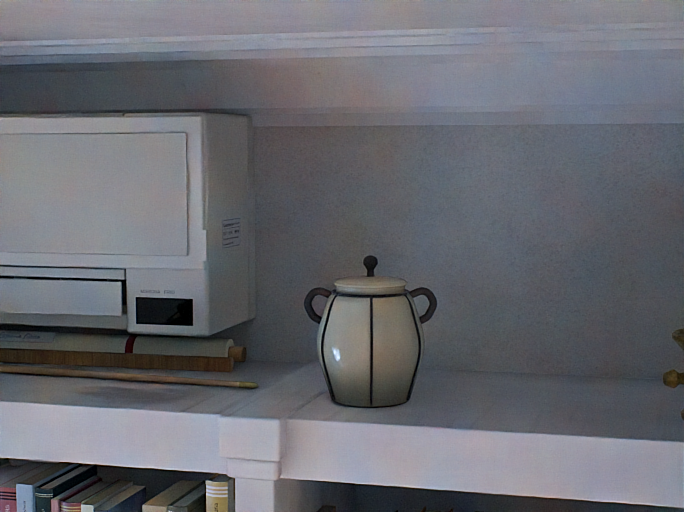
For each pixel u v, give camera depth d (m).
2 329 1.888
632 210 1.619
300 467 1.391
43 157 1.618
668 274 1.613
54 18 1.387
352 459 1.374
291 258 1.752
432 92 1.650
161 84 1.746
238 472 1.395
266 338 1.773
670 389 1.551
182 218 1.572
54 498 1.520
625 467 1.293
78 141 1.603
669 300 1.616
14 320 1.712
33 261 1.640
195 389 1.558
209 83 1.726
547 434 1.313
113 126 1.592
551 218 1.648
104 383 1.600
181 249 1.576
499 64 1.600
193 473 1.817
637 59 1.551
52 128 1.616
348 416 1.399
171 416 1.429
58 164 1.613
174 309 1.604
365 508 1.749
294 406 1.435
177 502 1.498
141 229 1.589
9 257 1.649
